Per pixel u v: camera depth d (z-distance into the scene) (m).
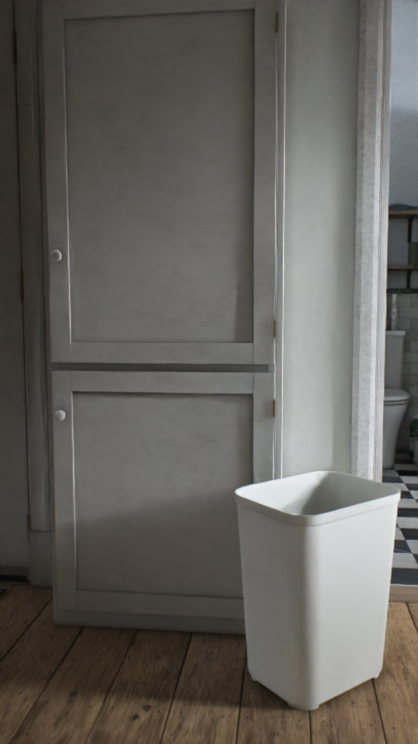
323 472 1.887
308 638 1.539
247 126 1.783
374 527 1.622
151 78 1.800
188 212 1.824
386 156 2.144
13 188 2.174
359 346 2.071
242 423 1.864
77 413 1.919
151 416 1.894
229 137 1.791
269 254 1.802
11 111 2.149
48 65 1.822
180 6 1.765
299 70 2.031
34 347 2.206
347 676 1.628
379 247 2.055
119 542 1.943
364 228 2.034
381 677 1.714
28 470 2.265
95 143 1.836
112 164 1.836
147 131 1.816
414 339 4.344
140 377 1.878
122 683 1.690
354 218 2.055
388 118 2.132
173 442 1.894
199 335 1.854
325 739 1.469
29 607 2.121
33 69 2.106
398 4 4.162
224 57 1.772
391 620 2.027
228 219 1.813
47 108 1.834
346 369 2.104
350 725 1.518
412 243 4.145
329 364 2.109
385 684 1.683
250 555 1.640
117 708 1.584
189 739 1.470
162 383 1.872
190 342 1.859
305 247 2.082
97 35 1.806
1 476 2.278
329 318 2.094
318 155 2.049
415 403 4.383
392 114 4.231
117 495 1.929
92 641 1.903
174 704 1.600
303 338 2.110
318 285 2.088
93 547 1.954
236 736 1.510
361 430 2.096
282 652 1.580
